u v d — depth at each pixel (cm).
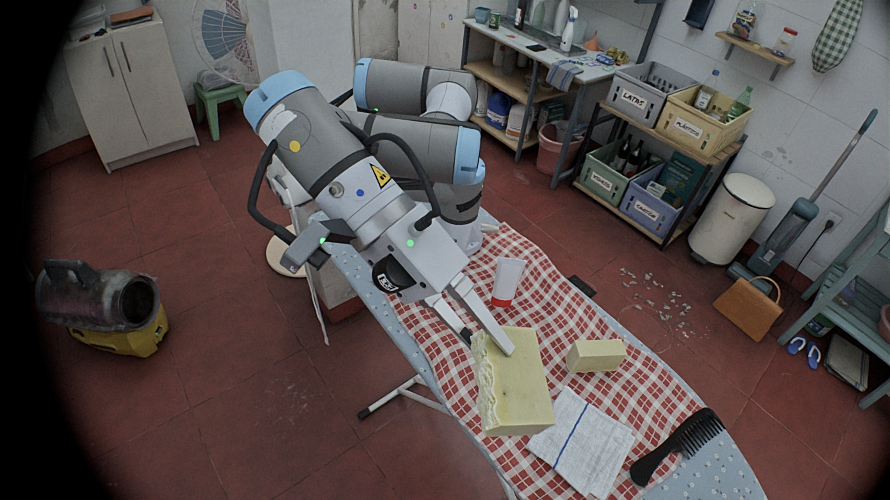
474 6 261.7
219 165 233.0
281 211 212.1
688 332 189.8
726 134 191.2
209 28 117.4
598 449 61.8
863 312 173.4
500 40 241.6
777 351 187.4
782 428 157.3
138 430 122.9
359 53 324.8
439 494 126.9
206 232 193.7
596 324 80.2
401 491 125.9
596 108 226.4
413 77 56.5
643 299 201.6
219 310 163.7
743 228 205.9
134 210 196.8
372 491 124.5
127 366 138.4
